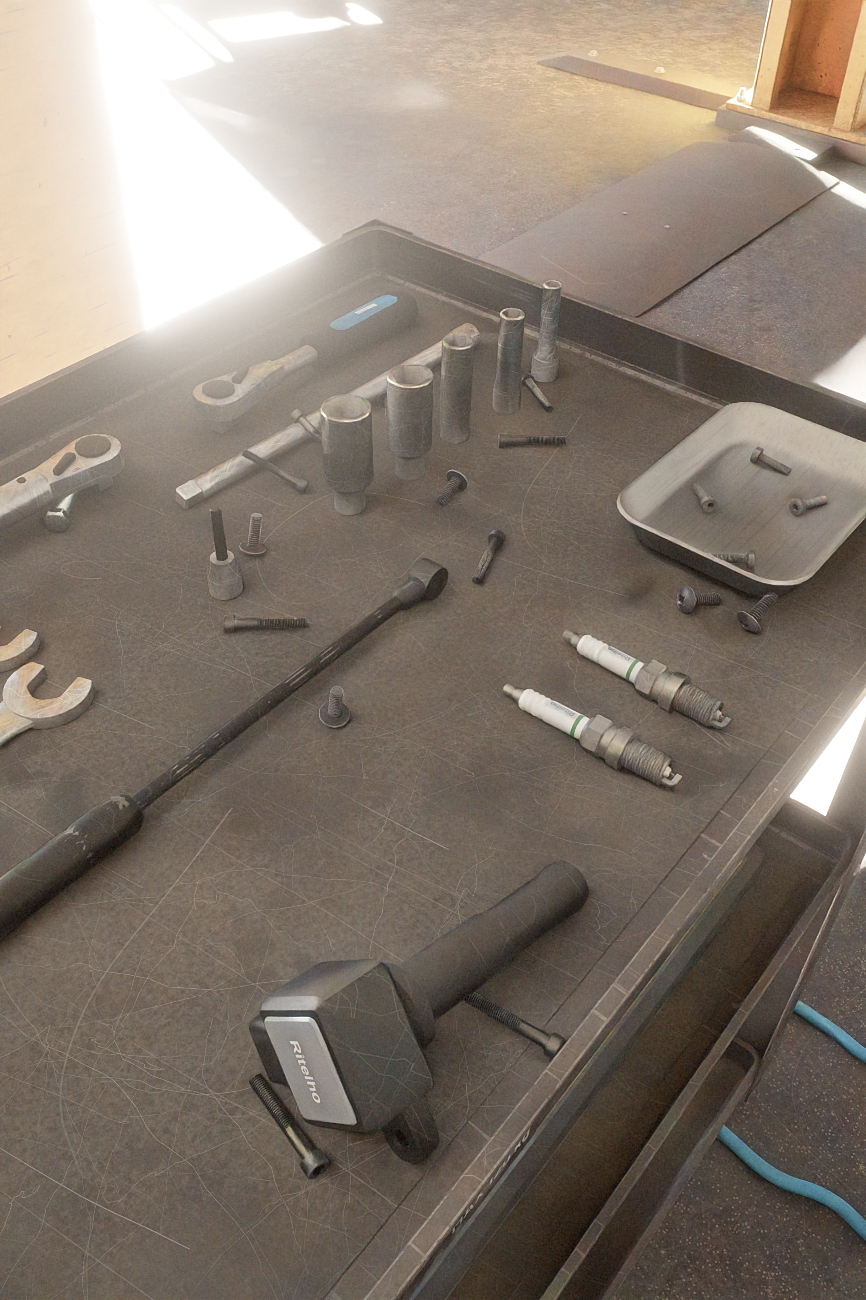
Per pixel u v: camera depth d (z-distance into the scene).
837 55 3.317
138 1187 0.370
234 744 0.510
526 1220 0.680
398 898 0.452
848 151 3.186
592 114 3.439
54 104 1.263
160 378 0.731
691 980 0.799
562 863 0.443
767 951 0.817
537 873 0.462
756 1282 1.090
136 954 0.432
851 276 2.671
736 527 0.620
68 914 0.444
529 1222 0.679
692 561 0.586
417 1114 0.368
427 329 0.791
